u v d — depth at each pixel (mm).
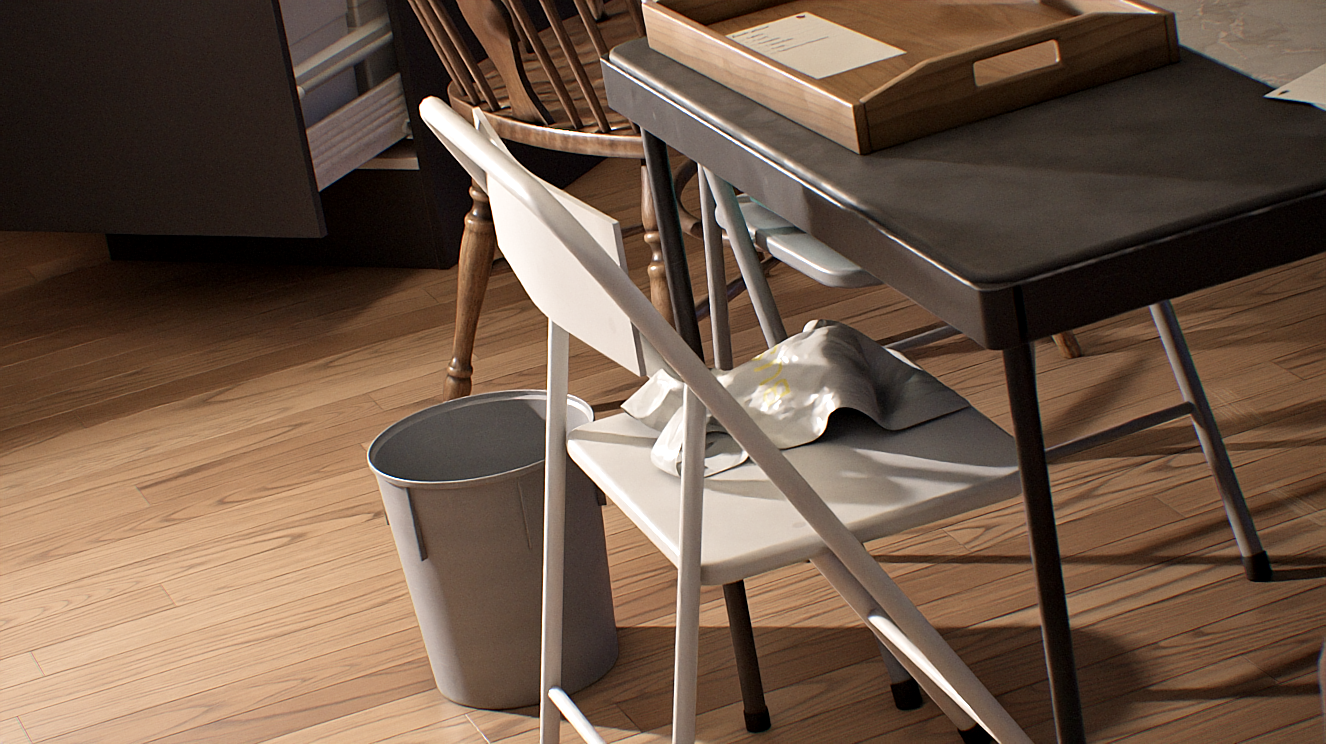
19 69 5215
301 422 4869
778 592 4137
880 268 3039
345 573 4388
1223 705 3707
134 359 5206
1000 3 3485
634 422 3452
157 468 4804
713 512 3229
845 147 3192
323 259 5433
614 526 4383
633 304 3007
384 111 5230
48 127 5230
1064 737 3009
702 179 3979
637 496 3290
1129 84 3226
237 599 4370
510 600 3923
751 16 3583
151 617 4363
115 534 4620
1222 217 2901
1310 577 3939
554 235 3003
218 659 4222
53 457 4905
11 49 5208
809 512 3111
